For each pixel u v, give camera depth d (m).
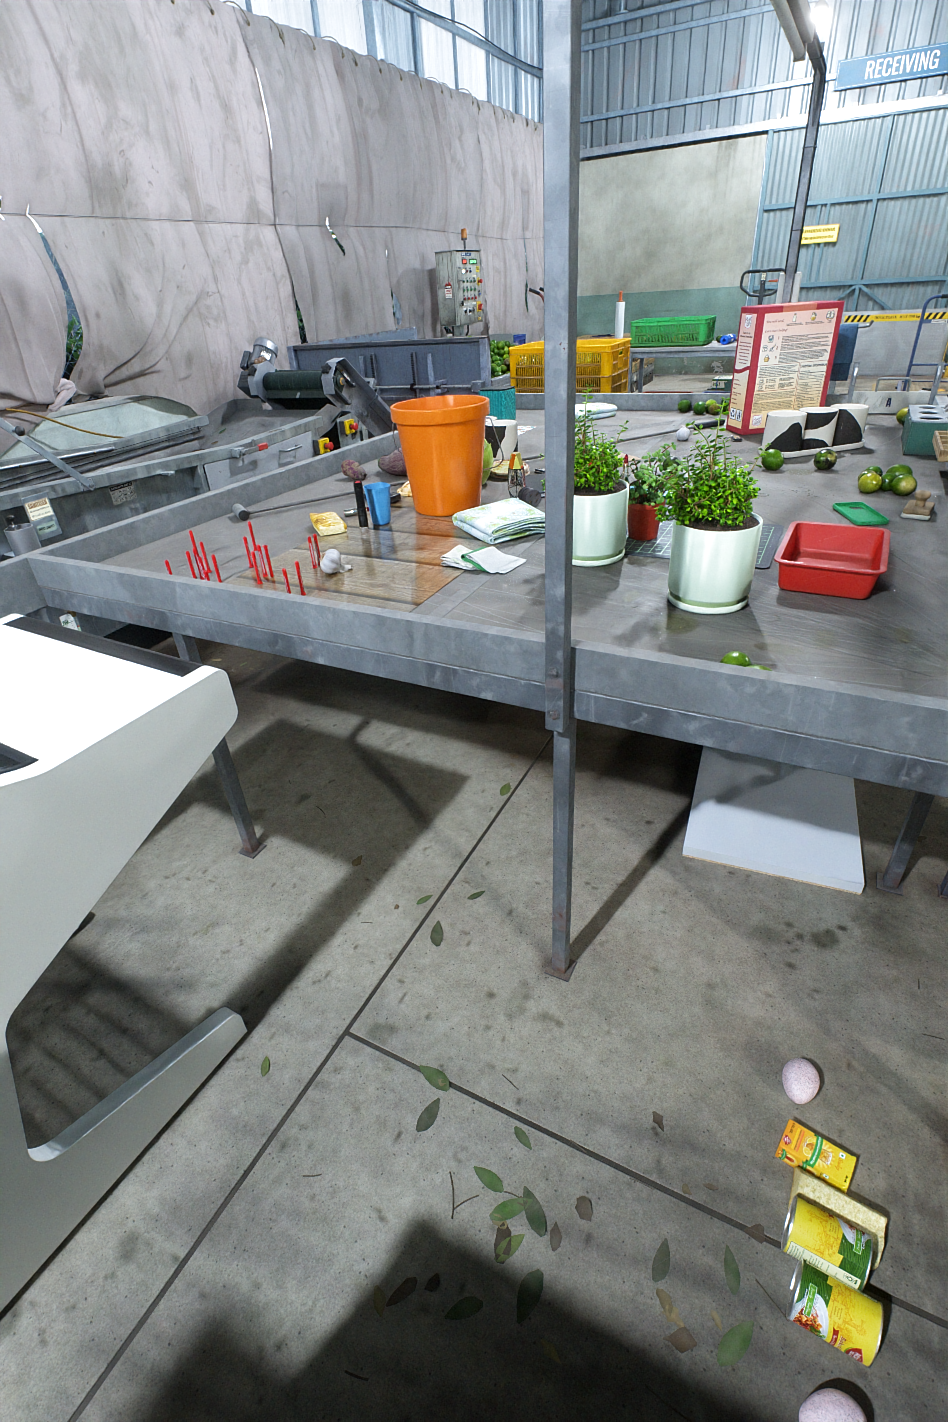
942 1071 1.180
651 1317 0.926
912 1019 1.266
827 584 1.216
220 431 3.846
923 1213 1.004
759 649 1.078
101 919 1.621
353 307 5.568
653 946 1.449
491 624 1.226
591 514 1.364
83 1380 0.906
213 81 4.106
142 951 1.531
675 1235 1.006
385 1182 1.096
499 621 1.234
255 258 4.642
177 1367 0.913
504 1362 0.897
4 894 0.840
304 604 1.196
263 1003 1.396
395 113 5.585
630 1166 1.091
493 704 2.332
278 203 4.734
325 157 4.989
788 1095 1.142
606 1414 0.847
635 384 8.348
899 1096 1.151
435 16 5.976
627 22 7.936
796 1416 0.832
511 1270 0.984
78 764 0.889
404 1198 1.074
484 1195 1.070
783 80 7.573
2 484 2.925
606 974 1.399
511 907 1.568
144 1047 1.328
